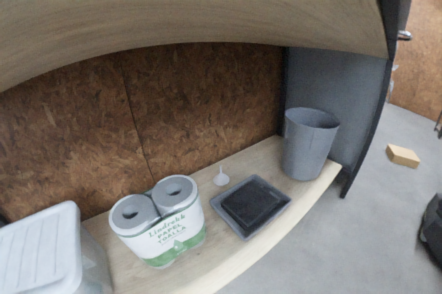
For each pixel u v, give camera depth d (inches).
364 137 26.20
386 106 94.07
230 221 20.77
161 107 22.58
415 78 75.16
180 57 21.09
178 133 26.01
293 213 20.98
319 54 28.25
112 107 18.35
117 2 3.18
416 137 49.86
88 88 15.55
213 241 18.38
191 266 15.52
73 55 8.56
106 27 5.20
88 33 5.10
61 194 17.06
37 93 11.57
